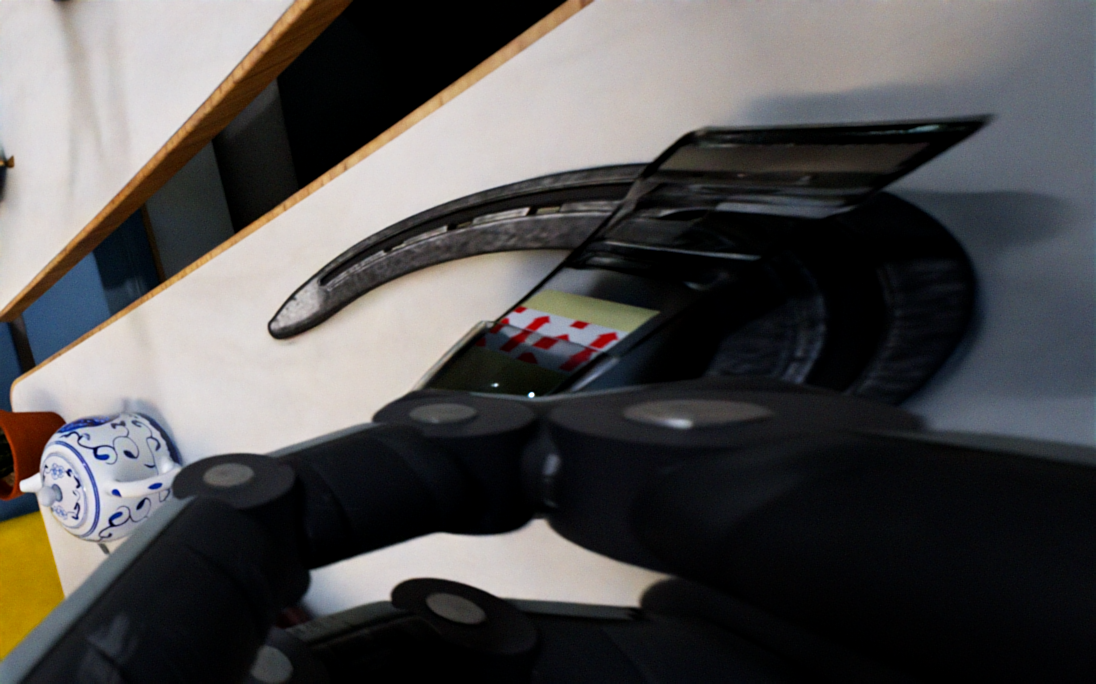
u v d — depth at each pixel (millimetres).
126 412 322
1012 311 125
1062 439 126
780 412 51
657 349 150
